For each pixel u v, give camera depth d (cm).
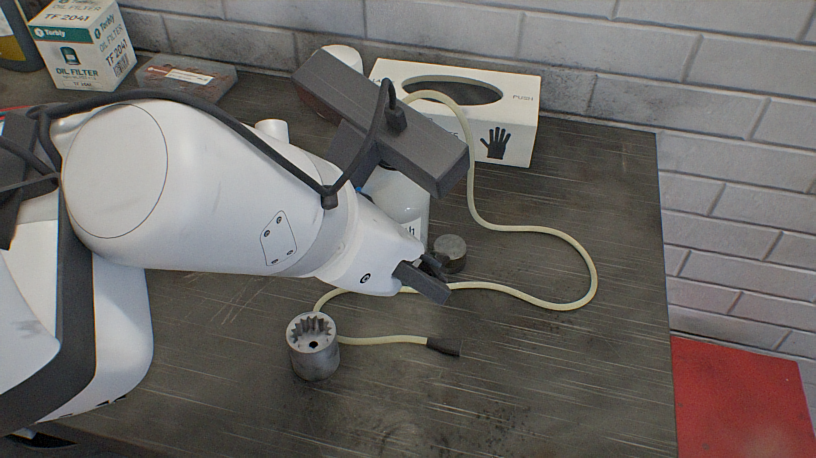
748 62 76.0
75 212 23.6
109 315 25.8
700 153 86.7
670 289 107.3
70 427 52.9
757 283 101.2
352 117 35.5
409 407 54.4
